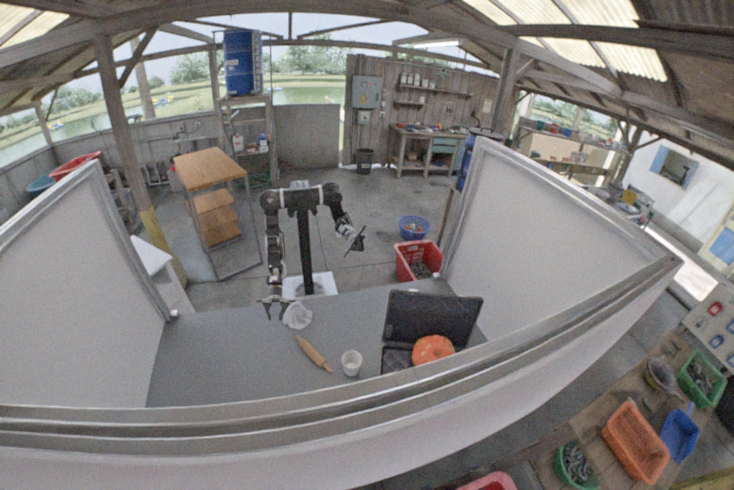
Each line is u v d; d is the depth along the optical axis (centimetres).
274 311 121.2
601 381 160.3
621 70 188.4
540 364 20.5
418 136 423.2
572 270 70.5
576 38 112.3
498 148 91.1
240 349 102.2
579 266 67.9
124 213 272.1
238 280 234.7
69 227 52.0
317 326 116.8
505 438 134.1
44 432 10.3
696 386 66.1
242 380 91.0
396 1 310.6
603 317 25.0
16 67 136.3
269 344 106.2
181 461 12.2
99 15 83.3
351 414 17.0
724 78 65.2
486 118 492.3
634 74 177.6
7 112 181.8
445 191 434.0
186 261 247.7
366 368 101.6
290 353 104.0
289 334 111.7
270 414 16.3
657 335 192.9
